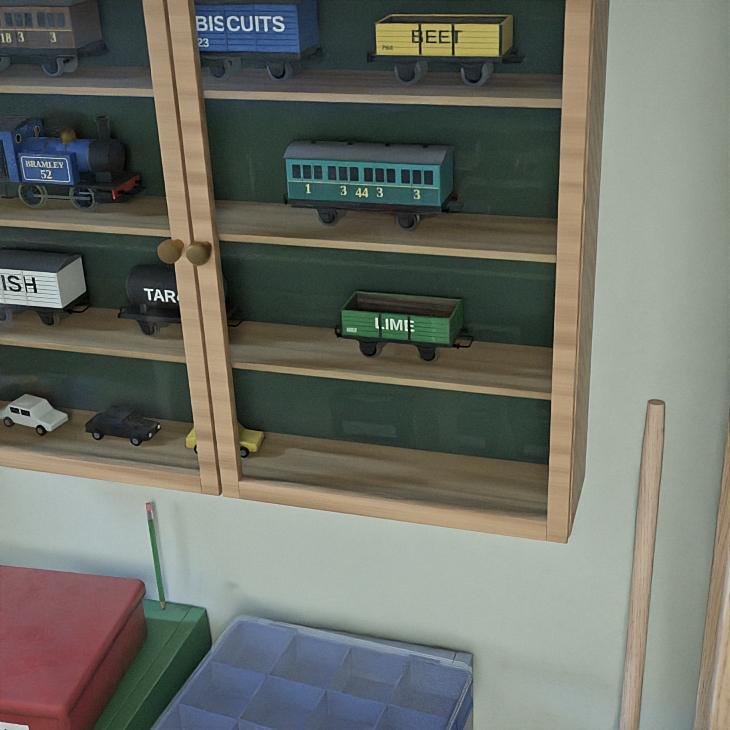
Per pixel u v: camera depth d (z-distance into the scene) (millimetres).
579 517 1336
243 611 1563
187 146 1118
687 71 1085
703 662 1305
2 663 1342
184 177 1137
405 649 1470
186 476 1301
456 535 1400
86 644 1367
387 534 1431
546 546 1367
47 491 1577
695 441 1249
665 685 1403
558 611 1403
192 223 1154
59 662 1339
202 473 1292
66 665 1334
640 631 1321
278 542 1491
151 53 1087
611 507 1317
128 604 1437
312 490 1258
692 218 1144
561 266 1055
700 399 1225
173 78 1095
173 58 1091
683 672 1386
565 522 1174
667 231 1157
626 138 1129
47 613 1425
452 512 1211
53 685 1303
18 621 1413
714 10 1054
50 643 1372
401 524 1418
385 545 1440
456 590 1437
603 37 1053
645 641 1332
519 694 1479
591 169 1060
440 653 1460
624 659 1405
